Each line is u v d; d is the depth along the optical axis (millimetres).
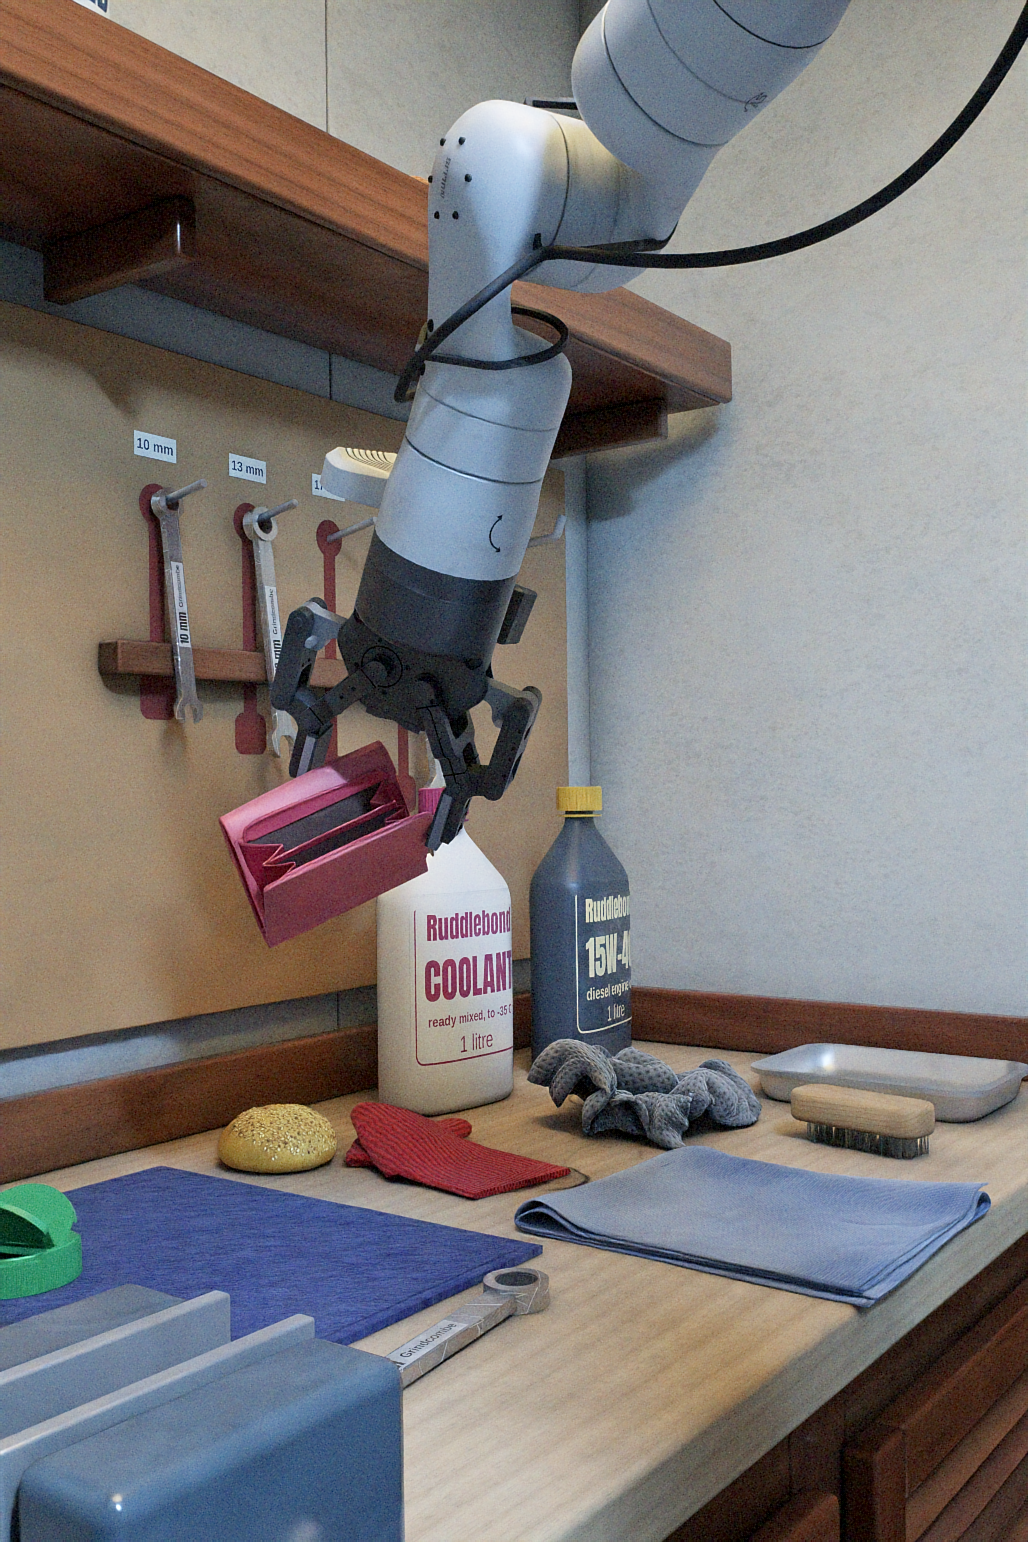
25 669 915
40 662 924
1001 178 1227
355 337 1125
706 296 1394
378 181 933
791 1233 756
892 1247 725
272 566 1064
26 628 916
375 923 1180
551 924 1196
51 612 932
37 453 925
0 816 899
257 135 846
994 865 1230
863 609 1300
